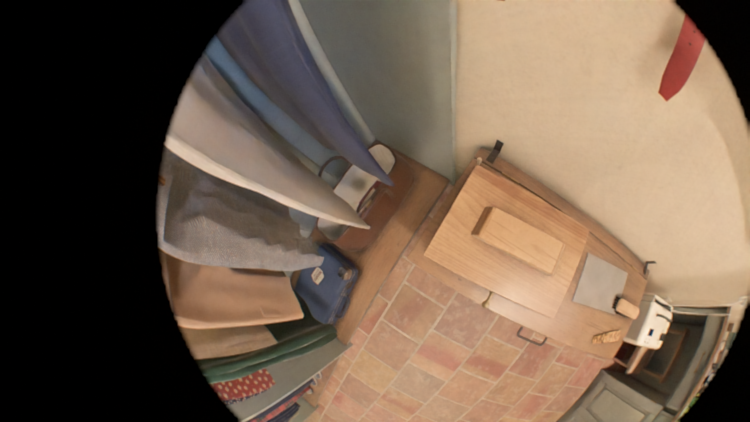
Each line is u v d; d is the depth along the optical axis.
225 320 0.080
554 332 0.429
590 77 0.195
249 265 0.136
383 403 0.678
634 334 0.407
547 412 0.658
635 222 0.389
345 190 0.771
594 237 0.495
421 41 0.260
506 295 0.347
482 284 0.351
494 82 0.327
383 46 0.301
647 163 0.235
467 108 0.451
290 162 0.213
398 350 0.789
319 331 0.438
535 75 0.259
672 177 0.198
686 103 0.082
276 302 0.234
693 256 0.235
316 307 0.640
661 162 0.203
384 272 0.828
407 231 0.876
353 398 0.665
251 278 0.197
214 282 0.093
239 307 0.131
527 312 0.445
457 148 0.683
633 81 0.142
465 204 0.387
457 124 0.543
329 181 0.830
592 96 0.223
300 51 0.067
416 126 0.613
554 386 0.723
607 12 0.076
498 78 0.312
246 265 0.131
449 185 0.999
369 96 0.562
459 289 0.458
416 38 0.256
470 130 0.537
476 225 0.373
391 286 0.872
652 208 0.301
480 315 0.849
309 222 0.813
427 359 0.783
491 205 0.388
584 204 0.507
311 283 0.666
